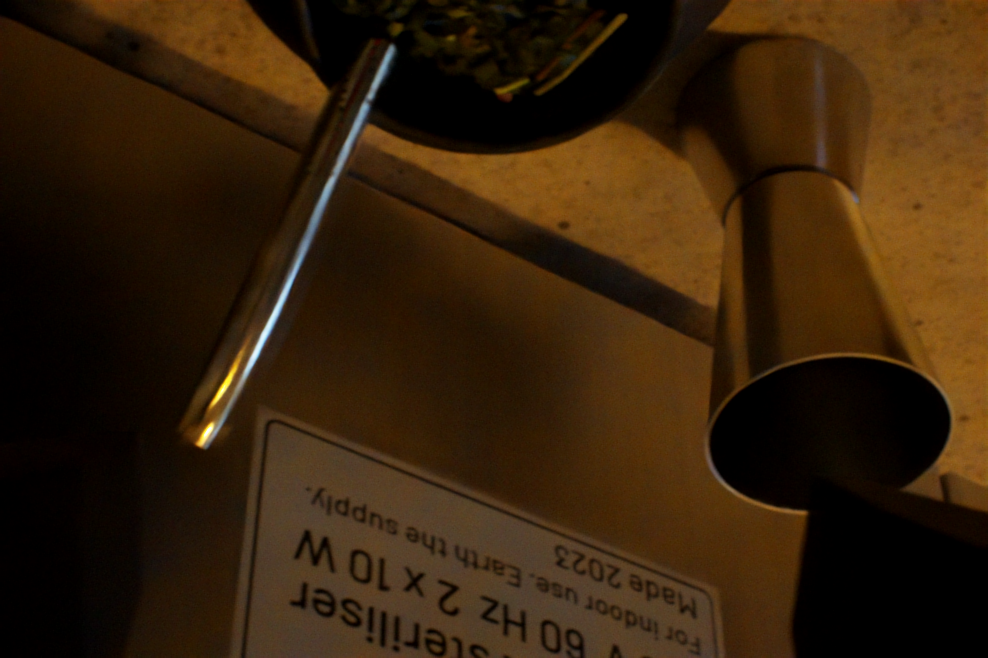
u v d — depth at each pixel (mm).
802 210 330
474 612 307
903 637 80
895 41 359
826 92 353
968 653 73
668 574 342
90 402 287
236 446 300
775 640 349
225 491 293
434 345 344
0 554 73
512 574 318
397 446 322
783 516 375
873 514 84
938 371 431
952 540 75
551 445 346
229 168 341
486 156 381
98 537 87
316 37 248
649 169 383
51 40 334
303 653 281
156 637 267
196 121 344
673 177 385
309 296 332
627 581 334
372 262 349
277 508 296
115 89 336
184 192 330
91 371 291
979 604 72
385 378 331
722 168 351
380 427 322
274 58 361
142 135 333
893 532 81
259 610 281
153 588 273
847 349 297
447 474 325
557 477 342
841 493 91
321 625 286
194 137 341
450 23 248
